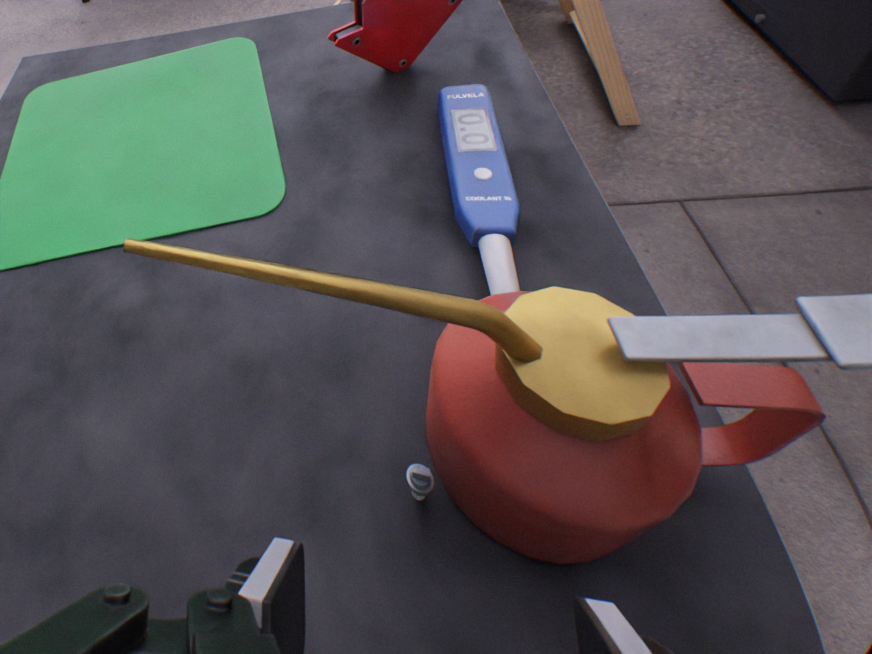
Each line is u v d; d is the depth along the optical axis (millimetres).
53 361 348
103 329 355
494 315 166
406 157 390
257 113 460
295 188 396
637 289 294
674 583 218
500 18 469
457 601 229
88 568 268
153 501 280
